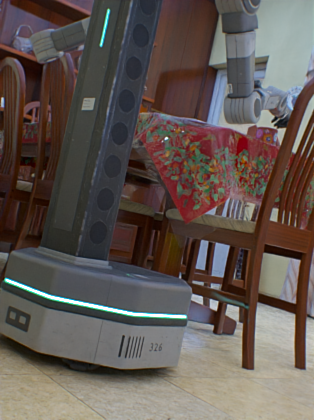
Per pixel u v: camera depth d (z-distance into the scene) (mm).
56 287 1355
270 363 2004
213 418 1235
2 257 3711
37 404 1091
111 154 1464
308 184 2033
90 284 1358
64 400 1147
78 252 1430
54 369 1354
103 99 1458
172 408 1244
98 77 1482
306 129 1934
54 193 1529
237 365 1851
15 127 2599
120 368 1356
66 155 1521
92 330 1354
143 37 1493
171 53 5230
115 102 1453
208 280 2737
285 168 1887
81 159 1473
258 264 1881
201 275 2699
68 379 1298
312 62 4147
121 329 1357
